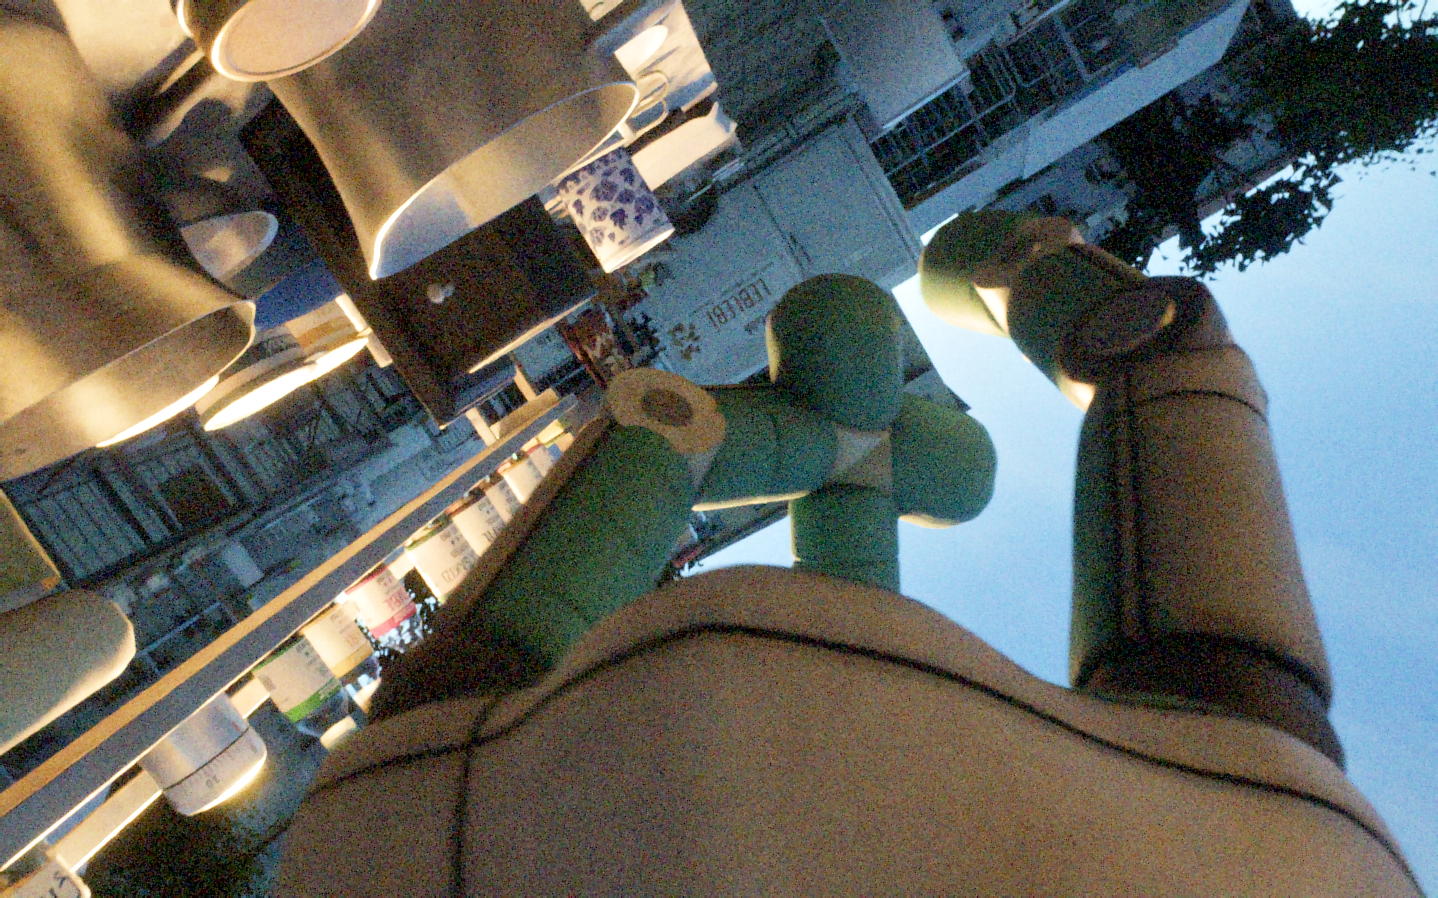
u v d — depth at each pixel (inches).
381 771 2.69
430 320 24.39
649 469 4.32
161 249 15.21
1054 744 2.01
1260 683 2.61
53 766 19.53
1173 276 4.07
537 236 24.63
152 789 25.57
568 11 12.51
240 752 22.85
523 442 47.00
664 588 2.32
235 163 24.65
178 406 30.39
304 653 27.70
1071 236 5.01
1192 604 2.82
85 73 15.56
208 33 7.49
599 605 3.69
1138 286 4.18
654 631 2.18
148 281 14.34
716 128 72.15
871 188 310.31
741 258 321.19
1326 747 2.55
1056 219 5.23
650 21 12.41
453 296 23.93
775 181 312.85
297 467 204.28
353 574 28.49
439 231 15.87
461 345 24.41
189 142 22.02
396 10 11.41
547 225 25.43
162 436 181.88
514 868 2.11
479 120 11.59
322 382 298.54
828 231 315.22
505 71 11.65
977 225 5.67
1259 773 2.14
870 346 5.08
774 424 5.08
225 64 7.92
